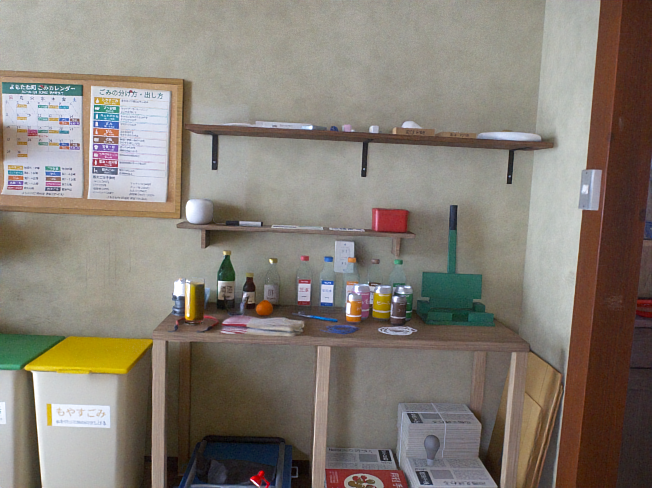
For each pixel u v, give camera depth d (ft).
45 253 7.167
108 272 7.226
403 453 7.025
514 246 7.413
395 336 6.076
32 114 6.930
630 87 5.383
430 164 7.251
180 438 7.361
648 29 5.330
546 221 6.836
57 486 6.063
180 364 7.255
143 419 6.813
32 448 6.294
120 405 5.974
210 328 5.958
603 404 5.719
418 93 7.148
